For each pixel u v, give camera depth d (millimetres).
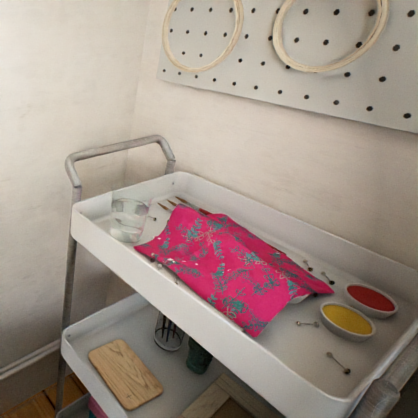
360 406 330
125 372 748
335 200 593
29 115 769
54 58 747
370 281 539
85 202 662
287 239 629
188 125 801
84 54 782
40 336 1100
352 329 454
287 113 627
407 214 520
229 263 516
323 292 518
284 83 602
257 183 697
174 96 817
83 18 746
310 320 483
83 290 1124
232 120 713
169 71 789
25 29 689
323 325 475
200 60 721
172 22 758
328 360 428
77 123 848
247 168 707
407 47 470
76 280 1085
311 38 557
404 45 472
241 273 494
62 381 881
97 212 691
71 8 722
